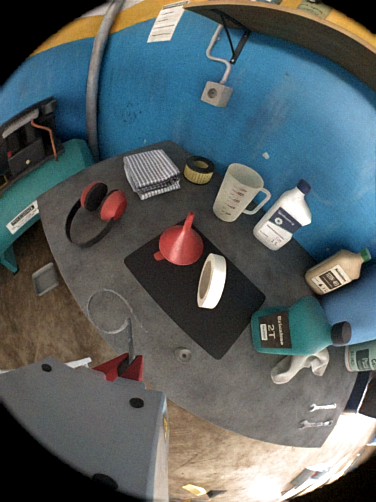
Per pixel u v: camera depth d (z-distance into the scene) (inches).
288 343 9.41
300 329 8.81
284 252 21.10
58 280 34.07
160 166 18.01
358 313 12.48
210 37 9.50
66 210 13.51
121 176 18.53
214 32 8.55
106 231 13.42
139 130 29.99
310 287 19.61
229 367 11.84
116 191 13.85
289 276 19.28
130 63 17.39
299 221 15.54
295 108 12.75
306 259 22.10
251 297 16.07
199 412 8.79
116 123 33.32
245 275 17.25
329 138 12.59
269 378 12.03
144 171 16.81
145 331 11.26
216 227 19.25
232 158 22.27
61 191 14.21
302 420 9.34
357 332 12.26
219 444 23.39
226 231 19.45
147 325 11.71
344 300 15.05
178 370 10.54
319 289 18.59
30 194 22.85
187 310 13.44
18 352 14.83
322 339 7.40
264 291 17.00
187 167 20.53
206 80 15.63
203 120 20.67
